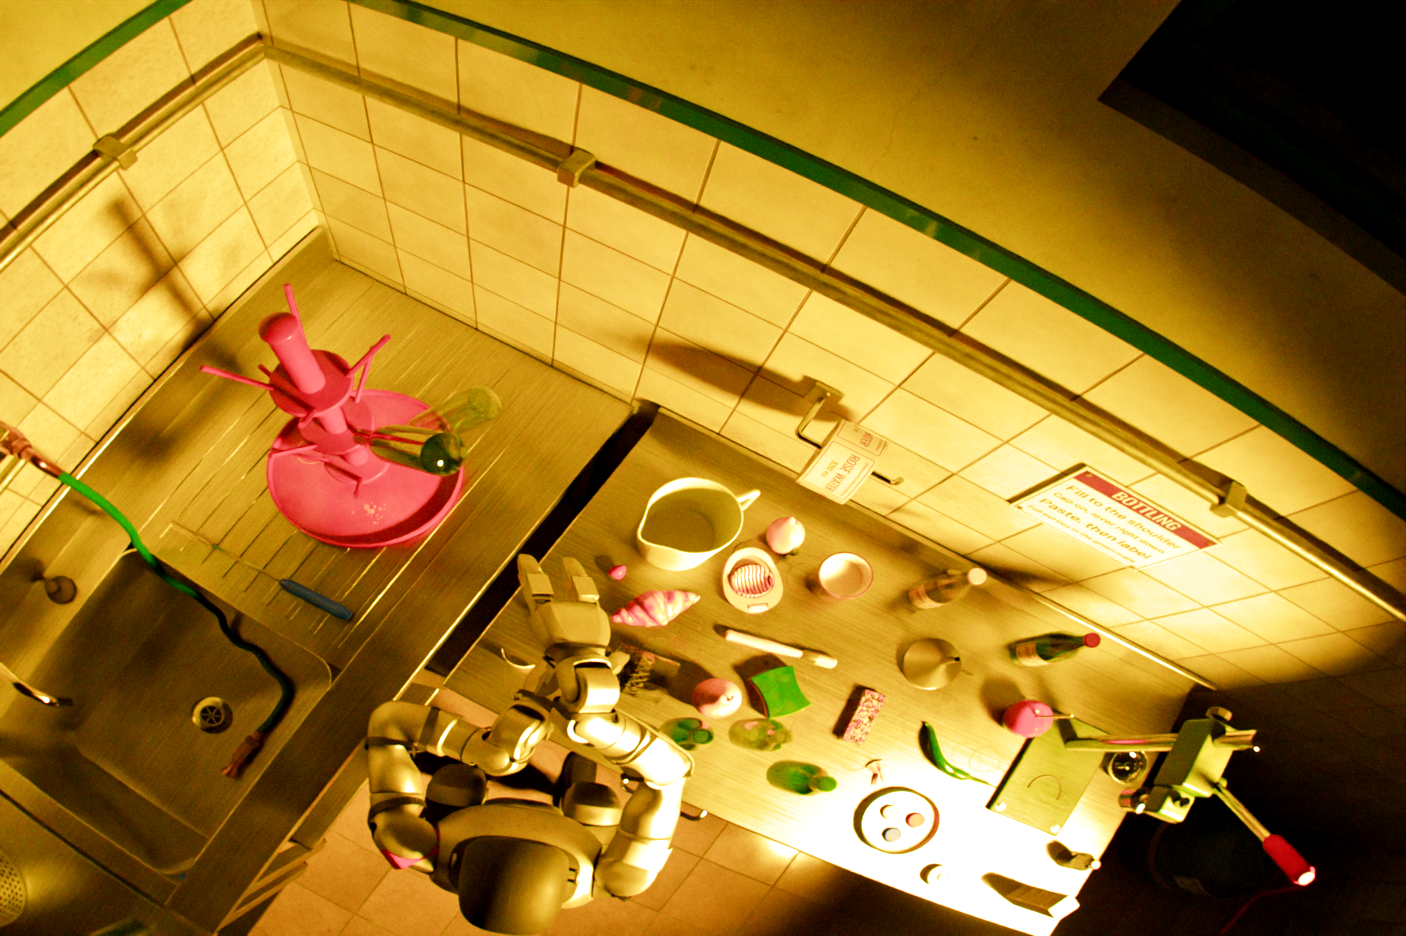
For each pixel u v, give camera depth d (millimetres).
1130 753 1431
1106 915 2106
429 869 993
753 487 1532
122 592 1367
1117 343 811
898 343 1001
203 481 1370
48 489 1189
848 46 645
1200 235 642
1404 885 1823
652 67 769
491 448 1472
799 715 1396
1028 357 904
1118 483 1027
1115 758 1424
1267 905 2160
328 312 1516
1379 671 1092
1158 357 792
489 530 1417
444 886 993
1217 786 1033
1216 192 594
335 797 1803
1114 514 1092
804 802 1342
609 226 1056
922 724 1417
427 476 1428
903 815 1350
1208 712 1107
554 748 2112
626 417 1532
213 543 1325
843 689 1422
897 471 1299
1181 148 575
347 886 1888
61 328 1015
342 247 1501
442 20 807
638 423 1612
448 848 1004
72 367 1086
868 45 635
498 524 1423
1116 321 780
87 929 1056
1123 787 1417
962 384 1013
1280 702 1378
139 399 1283
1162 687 1501
